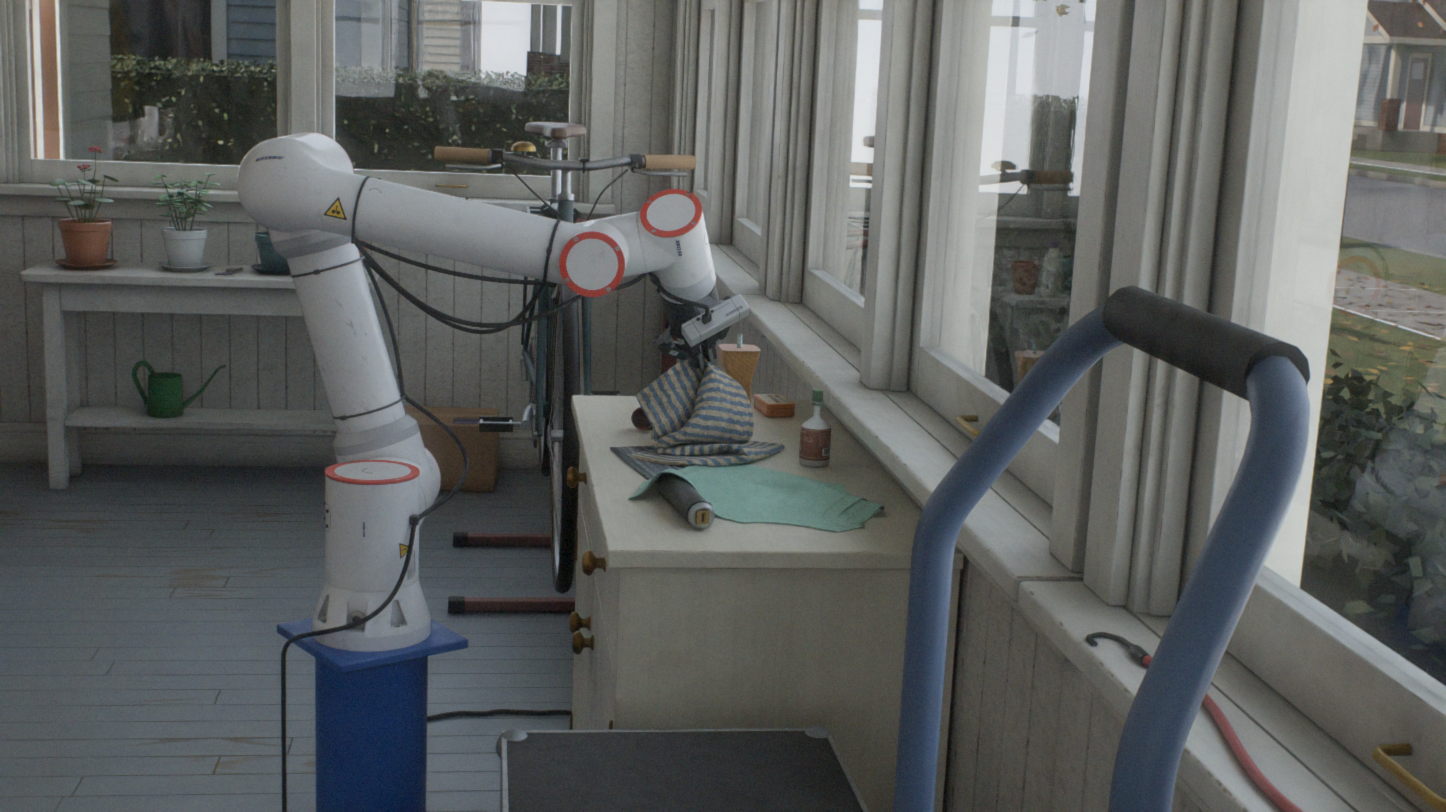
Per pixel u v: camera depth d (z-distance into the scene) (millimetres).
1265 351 753
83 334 5096
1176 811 1390
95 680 3453
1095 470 1537
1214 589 697
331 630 2122
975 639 1963
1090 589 1549
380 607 2111
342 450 2247
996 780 1874
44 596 3946
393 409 2257
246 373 5182
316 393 5221
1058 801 1673
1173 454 1451
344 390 2231
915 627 1029
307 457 5239
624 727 1995
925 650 1029
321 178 2054
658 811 1649
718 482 2252
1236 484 715
